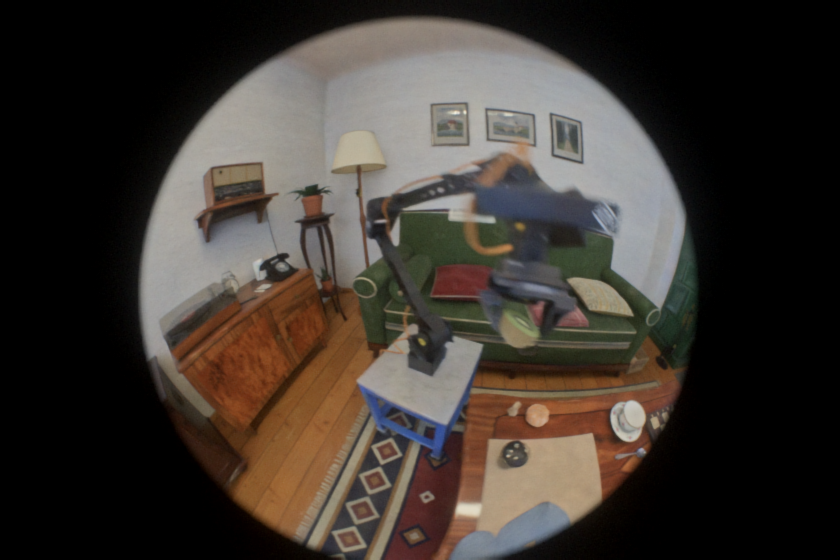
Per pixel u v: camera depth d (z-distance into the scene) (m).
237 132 0.583
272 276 0.978
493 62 0.729
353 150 1.041
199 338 0.449
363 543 0.290
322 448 0.690
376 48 0.688
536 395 0.921
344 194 1.638
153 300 0.339
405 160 1.377
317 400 0.947
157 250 0.341
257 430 0.679
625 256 1.161
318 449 0.680
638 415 0.233
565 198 0.106
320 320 1.212
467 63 0.792
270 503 0.342
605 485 0.144
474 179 0.268
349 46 0.598
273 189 1.053
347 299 2.005
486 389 1.015
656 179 0.664
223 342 0.539
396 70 0.933
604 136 0.759
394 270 0.565
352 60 0.802
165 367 0.371
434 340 0.500
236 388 0.570
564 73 0.566
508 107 0.945
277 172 1.035
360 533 0.333
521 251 0.224
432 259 1.492
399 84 1.013
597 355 0.812
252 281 0.988
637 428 0.196
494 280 0.239
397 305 1.053
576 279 1.062
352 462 0.644
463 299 1.012
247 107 0.538
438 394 0.524
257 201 0.888
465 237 1.372
